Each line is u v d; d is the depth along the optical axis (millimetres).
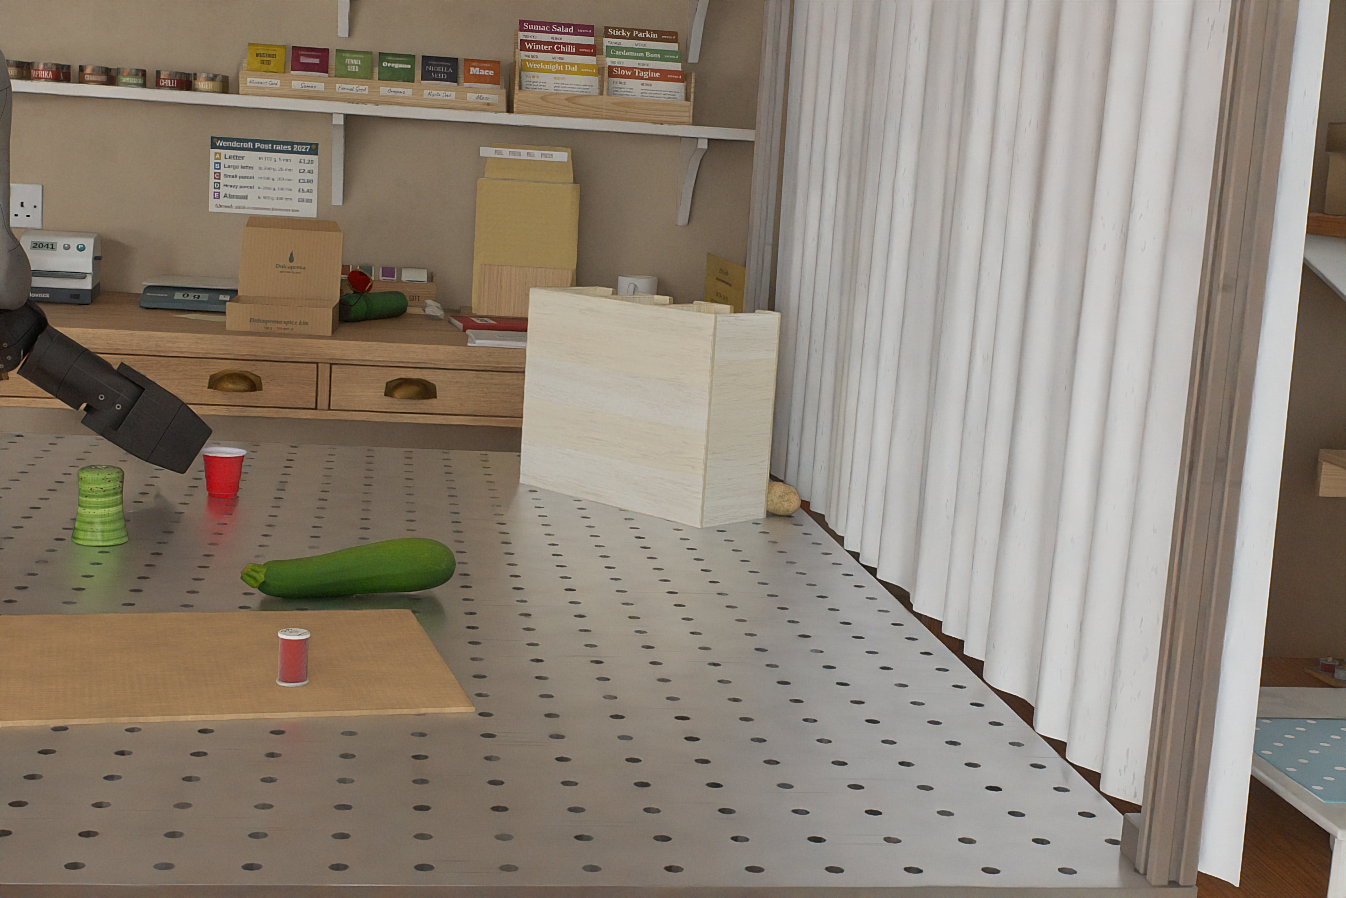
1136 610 1331
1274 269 1152
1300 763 1447
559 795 1283
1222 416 1150
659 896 1141
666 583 1915
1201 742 1178
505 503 2269
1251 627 1181
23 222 3686
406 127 3778
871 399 2094
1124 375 1366
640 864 1171
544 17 3783
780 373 2564
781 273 2624
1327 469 2018
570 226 3676
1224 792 1205
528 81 3621
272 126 3737
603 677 1571
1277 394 1154
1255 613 1178
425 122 3782
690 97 3629
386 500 2239
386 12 3734
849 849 1220
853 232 2225
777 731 1455
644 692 1534
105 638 1571
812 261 2426
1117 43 1399
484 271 3639
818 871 1179
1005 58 1681
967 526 1755
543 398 2364
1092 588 1401
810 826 1256
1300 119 1130
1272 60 1112
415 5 3740
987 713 1540
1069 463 1455
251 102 3483
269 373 3211
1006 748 1451
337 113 3559
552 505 2276
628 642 1683
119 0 3651
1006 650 1602
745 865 1181
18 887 1082
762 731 1453
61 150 3683
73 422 3776
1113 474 1379
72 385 2098
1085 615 1410
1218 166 1136
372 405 3247
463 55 3771
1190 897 1194
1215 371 1137
